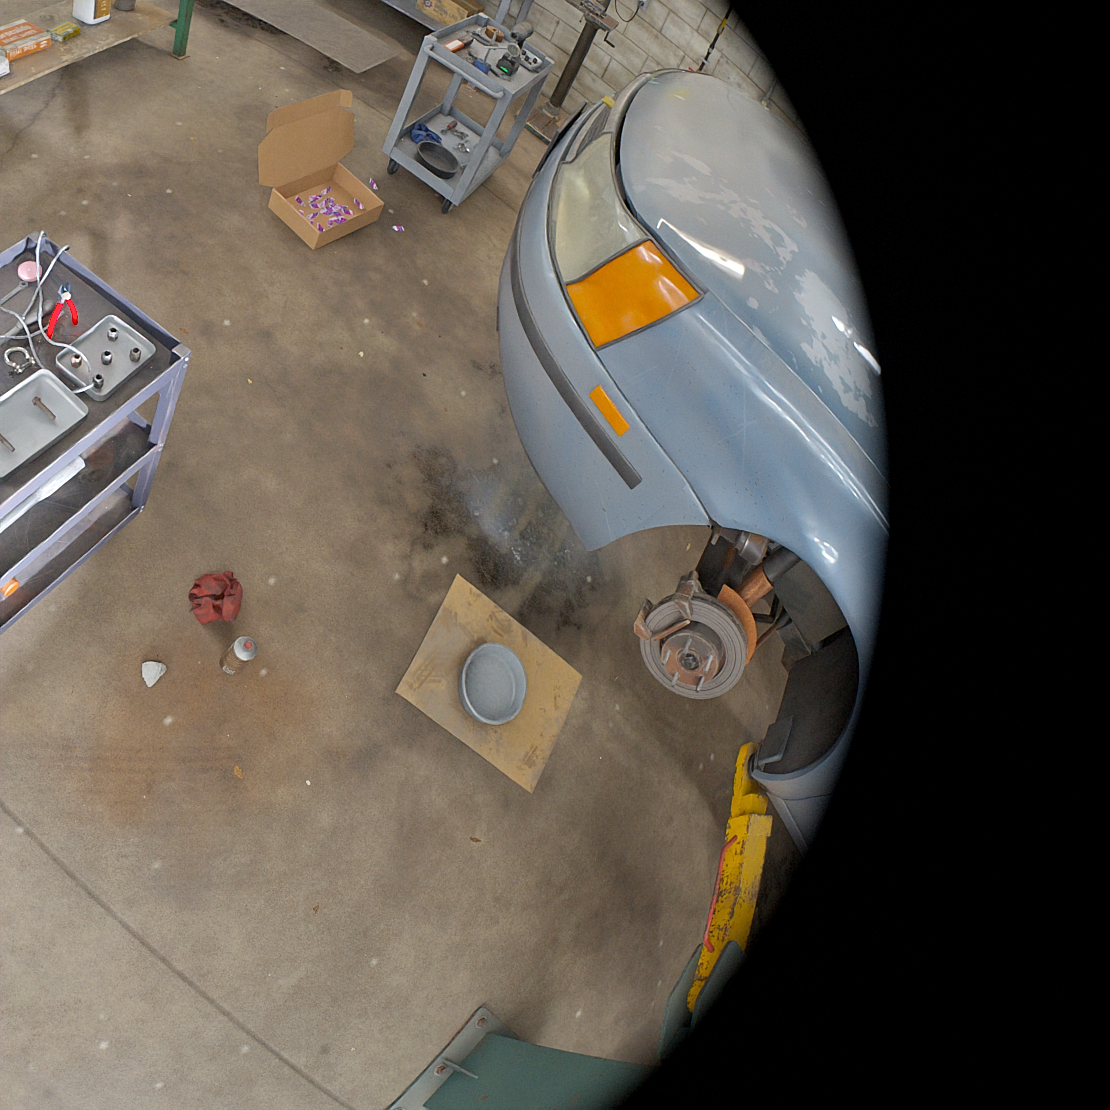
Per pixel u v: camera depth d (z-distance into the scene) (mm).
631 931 1615
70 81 3221
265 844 1847
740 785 1034
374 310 2652
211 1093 1517
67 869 1818
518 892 1736
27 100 3140
